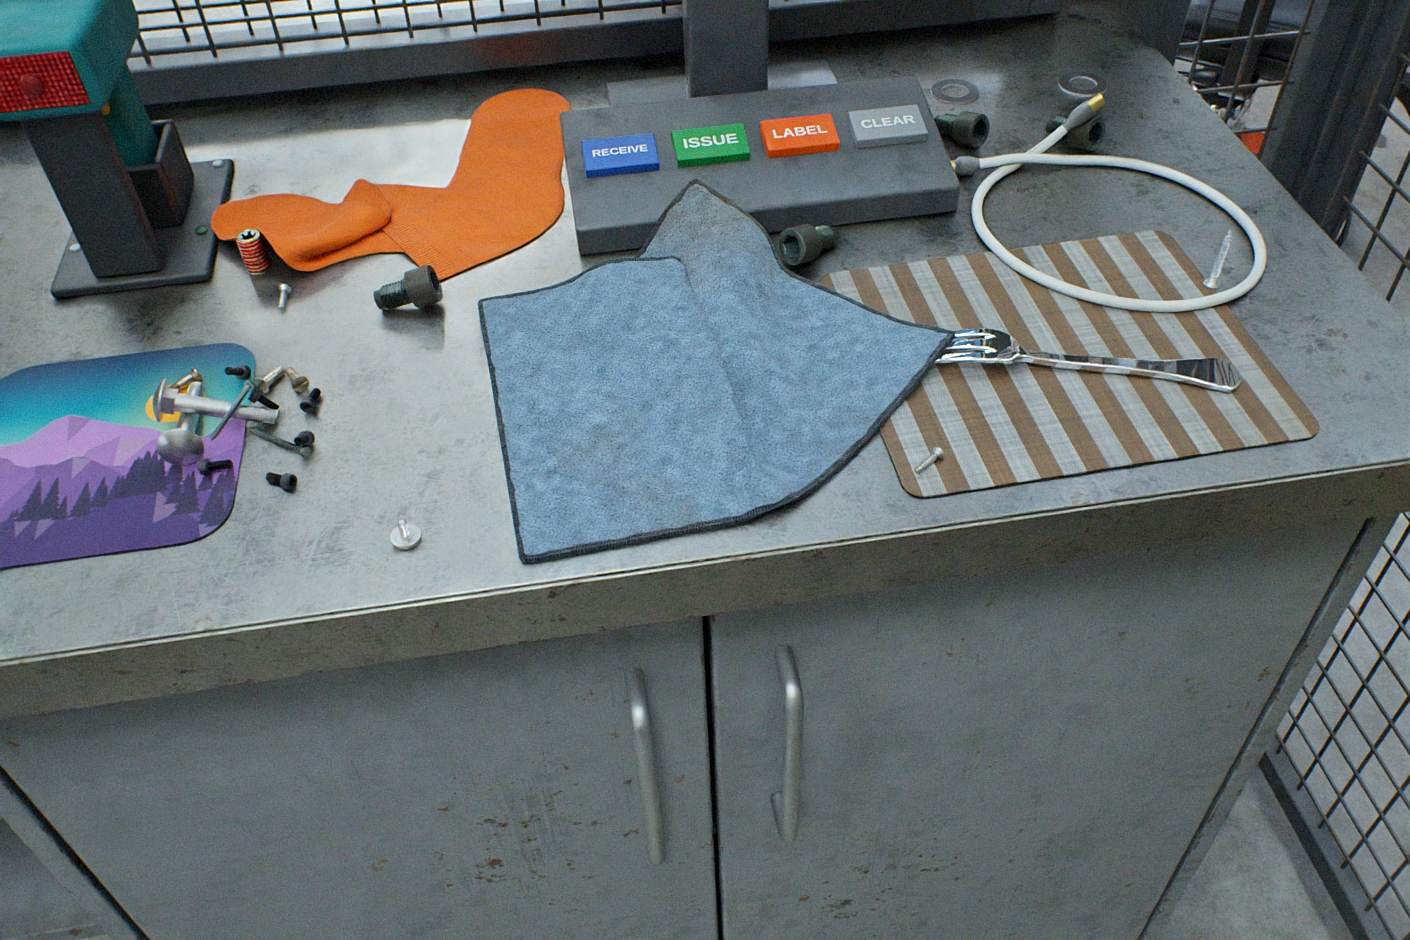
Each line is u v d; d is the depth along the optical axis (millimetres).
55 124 700
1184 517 649
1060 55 975
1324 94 1162
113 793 741
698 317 717
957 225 811
